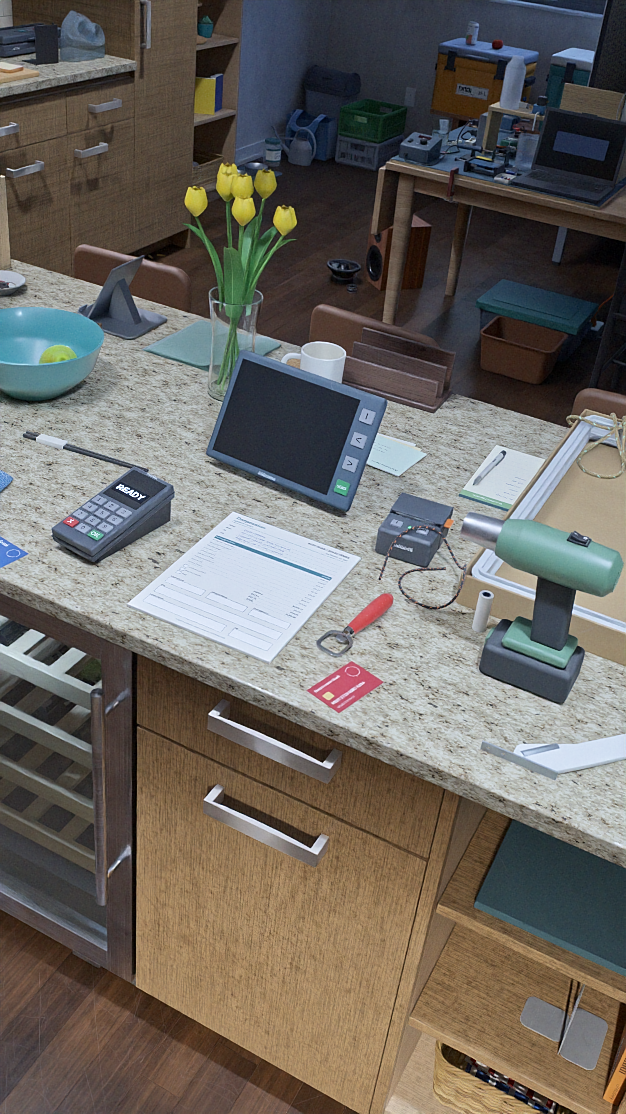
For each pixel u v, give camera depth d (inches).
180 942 67.87
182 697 56.56
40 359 74.73
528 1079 59.36
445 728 50.73
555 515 67.66
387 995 60.30
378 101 276.30
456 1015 62.14
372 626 56.69
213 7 223.03
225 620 55.61
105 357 80.90
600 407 88.95
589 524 67.14
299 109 272.70
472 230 236.69
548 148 160.42
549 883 57.16
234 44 224.64
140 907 68.16
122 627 54.65
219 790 58.18
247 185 69.00
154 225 196.14
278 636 54.93
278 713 51.89
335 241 221.43
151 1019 75.73
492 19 262.47
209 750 57.57
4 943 79.60
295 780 55.42
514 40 262.35
